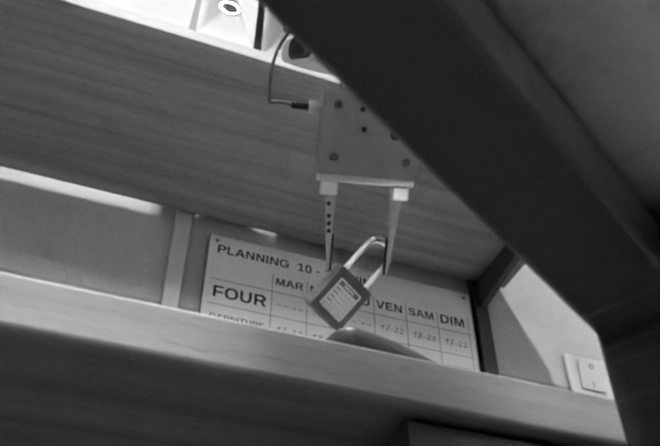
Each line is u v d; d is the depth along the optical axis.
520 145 0.210
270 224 1.204
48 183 1.148
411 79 0.194
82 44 0.960
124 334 0.339
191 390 0.360
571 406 0.405
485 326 1.252
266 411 0.375
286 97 1.021
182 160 1.104
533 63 0.228
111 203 1.166
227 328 0.360
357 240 1.232
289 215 1.189
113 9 0.937
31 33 0.948
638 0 0.217
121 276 1.089
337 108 0.634
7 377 0.352
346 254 1.271
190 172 1.122
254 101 1.026
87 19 0.933
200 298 1.113
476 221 1.200
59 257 1.073
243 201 1.166
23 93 1.016
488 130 0.206
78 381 0.354
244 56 0.973
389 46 0.187
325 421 0.382
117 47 0.963
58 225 1.107
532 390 0.402
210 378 0.353
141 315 0.349
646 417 0.255
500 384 0.397
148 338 0.342
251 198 1.162
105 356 0.339
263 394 0.363
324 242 1.236
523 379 1.232
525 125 0.205
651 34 0.225
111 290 1.069
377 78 0.194
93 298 0.345
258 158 1.102
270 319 1.117
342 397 0.365
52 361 0.342
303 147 1.086
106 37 0.952
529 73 0.217
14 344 0.332
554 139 0.209
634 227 0.240
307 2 0.178
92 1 0.933
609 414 0.411
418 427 0.373
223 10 1.020
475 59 0.189
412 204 1.171
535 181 0.220
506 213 0.230
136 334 0.342
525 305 1.344
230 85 1.006
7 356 0.339
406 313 1.217
